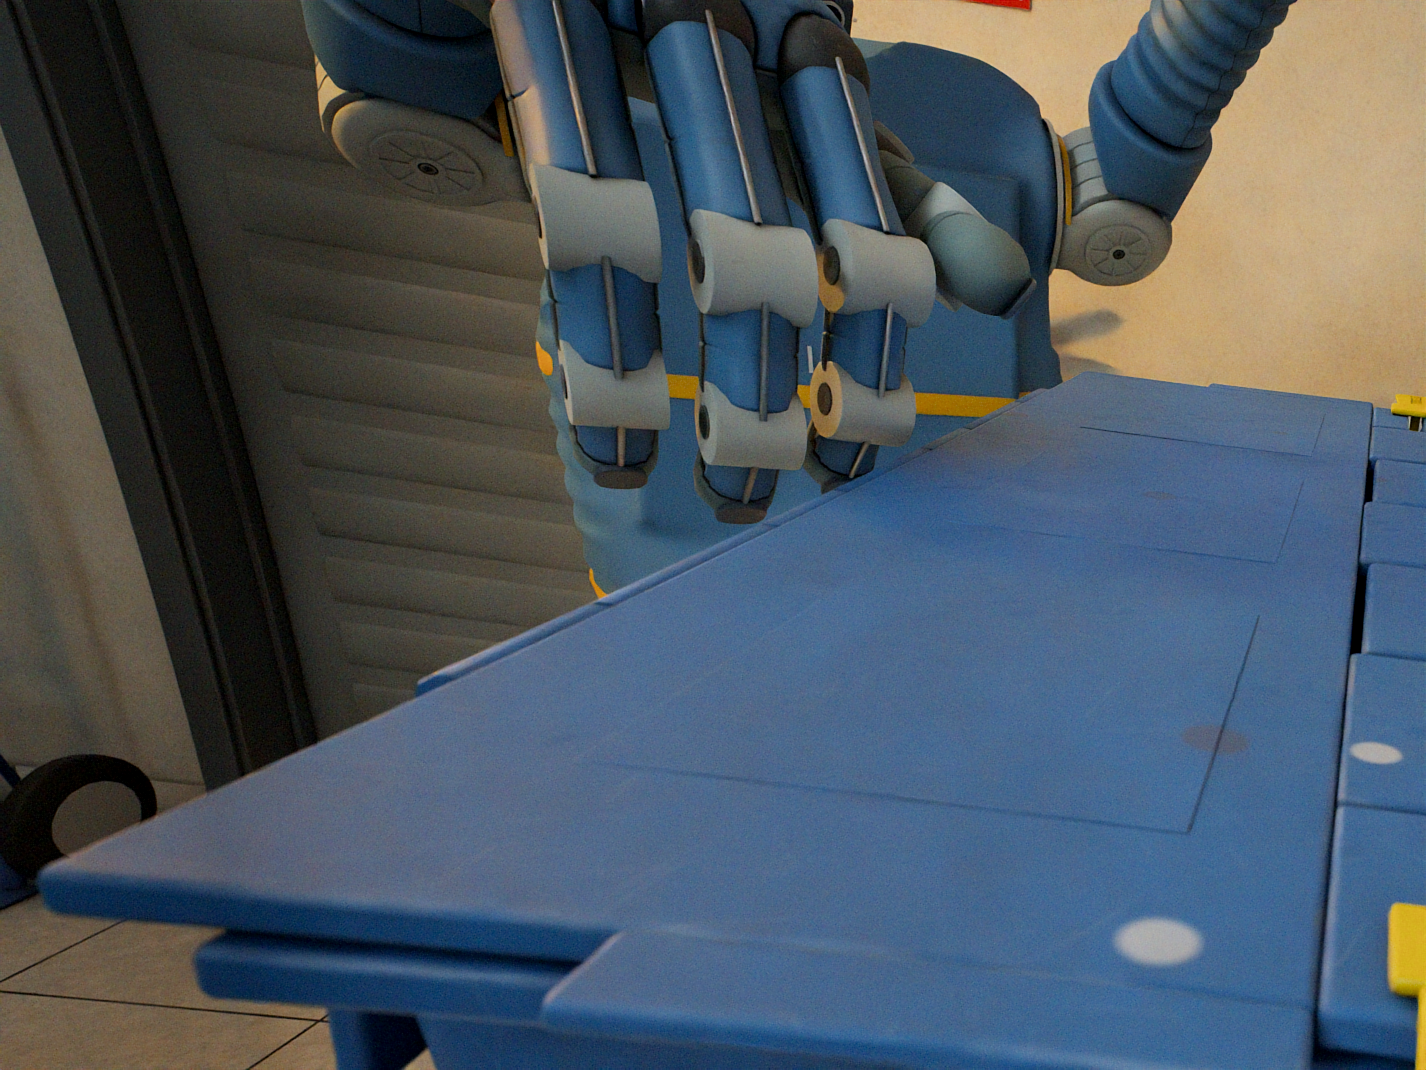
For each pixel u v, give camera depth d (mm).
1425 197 1772
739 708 226
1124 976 163
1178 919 177
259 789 187
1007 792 207
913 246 414
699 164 385
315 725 2405
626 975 155
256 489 2240
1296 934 177
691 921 166
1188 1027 155
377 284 2085
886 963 161
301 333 2131
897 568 312
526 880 171
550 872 173
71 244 1988
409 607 2293
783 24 416
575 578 2245
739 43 399
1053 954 166
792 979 156
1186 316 1861
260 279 2100
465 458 2177
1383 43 1710
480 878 171
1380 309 1831
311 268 2090
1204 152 1309
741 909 169
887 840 189
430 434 2172
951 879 181
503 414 2141
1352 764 233
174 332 2099
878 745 218
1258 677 270
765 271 380
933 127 1258
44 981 1948
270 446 2209
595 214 364
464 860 174
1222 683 264
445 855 175
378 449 2186
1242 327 1859
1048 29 1745
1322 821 210
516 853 177
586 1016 150
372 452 2189
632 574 1256
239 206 2062
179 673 2242
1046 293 1361
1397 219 1785
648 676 236
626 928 164
